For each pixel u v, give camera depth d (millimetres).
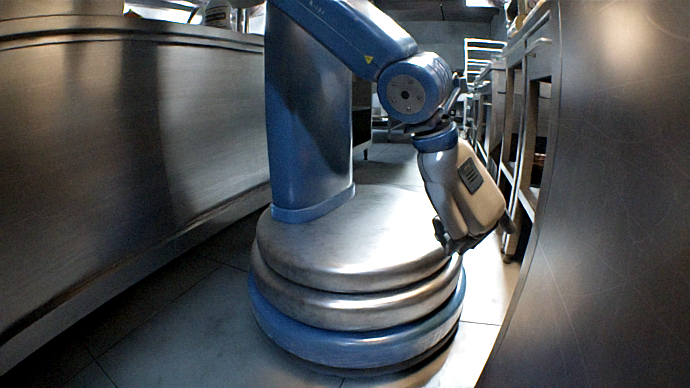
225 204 1026
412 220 678
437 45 6902
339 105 701
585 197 90
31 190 329
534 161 1154
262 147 1217
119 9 435
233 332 646
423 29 6877
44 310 330
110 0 399
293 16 319
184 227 812
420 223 661
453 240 368
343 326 499
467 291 817
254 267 611
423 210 737
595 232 78
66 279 414
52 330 329
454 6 5014
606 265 67
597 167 81
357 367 507
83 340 468
